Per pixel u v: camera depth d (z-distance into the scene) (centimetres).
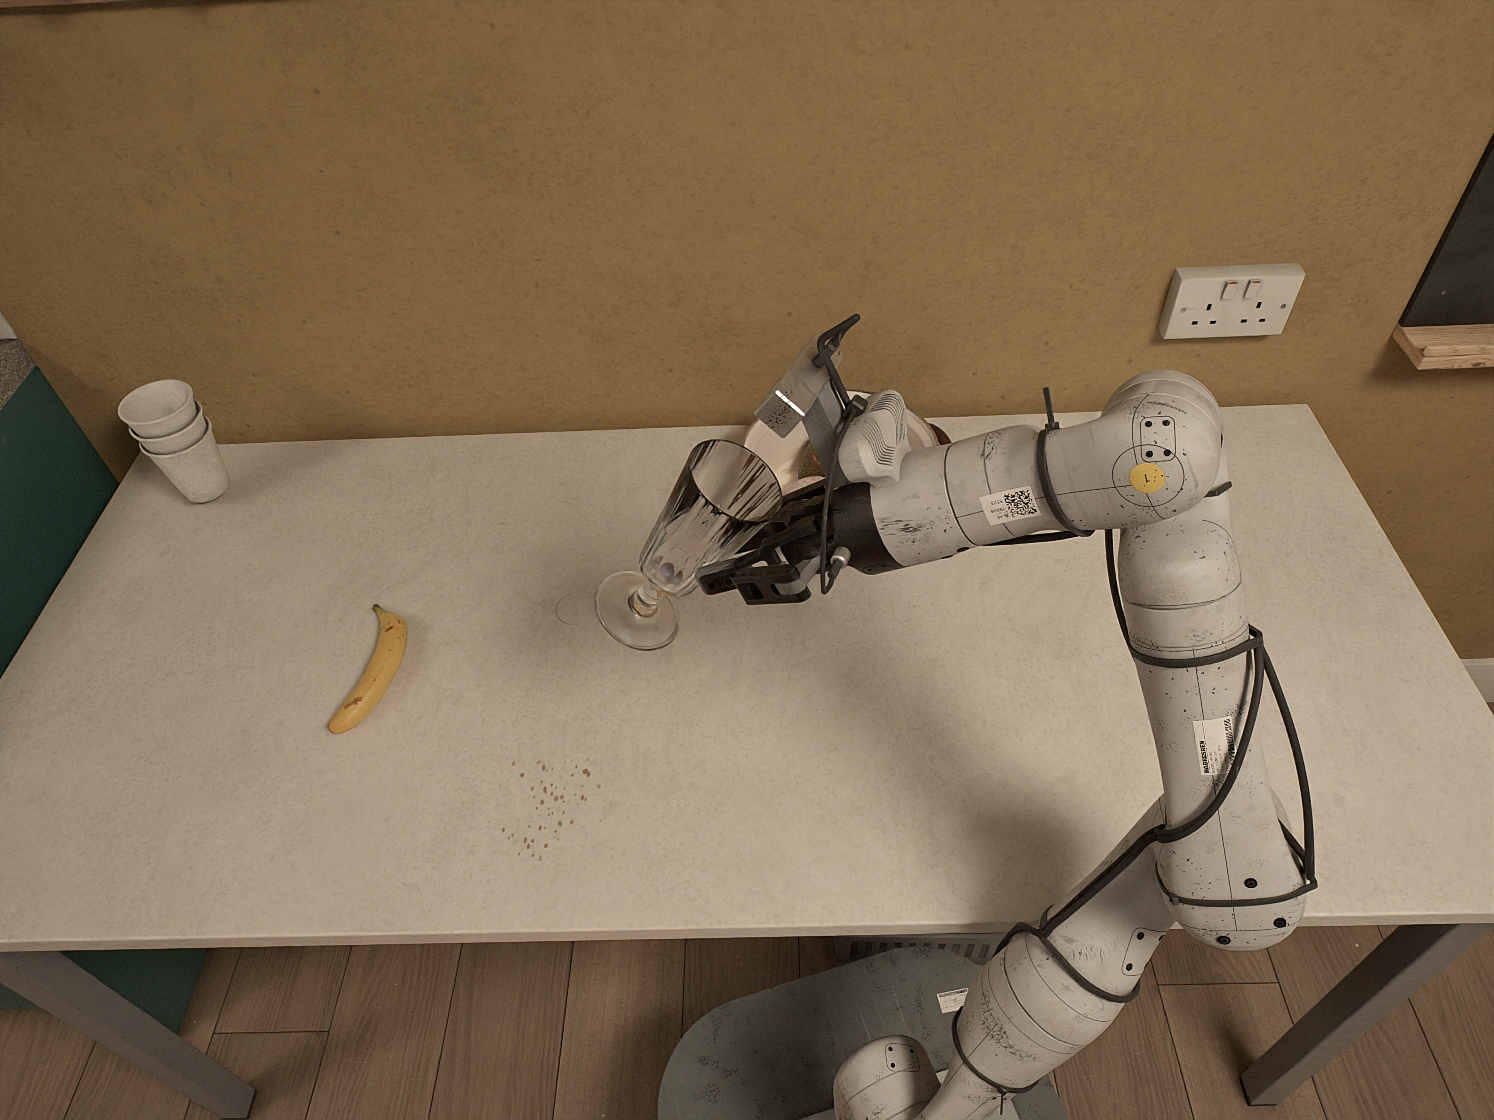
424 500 130.2
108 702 110.5
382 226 117.9
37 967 108.6
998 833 95.1
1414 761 98.1
